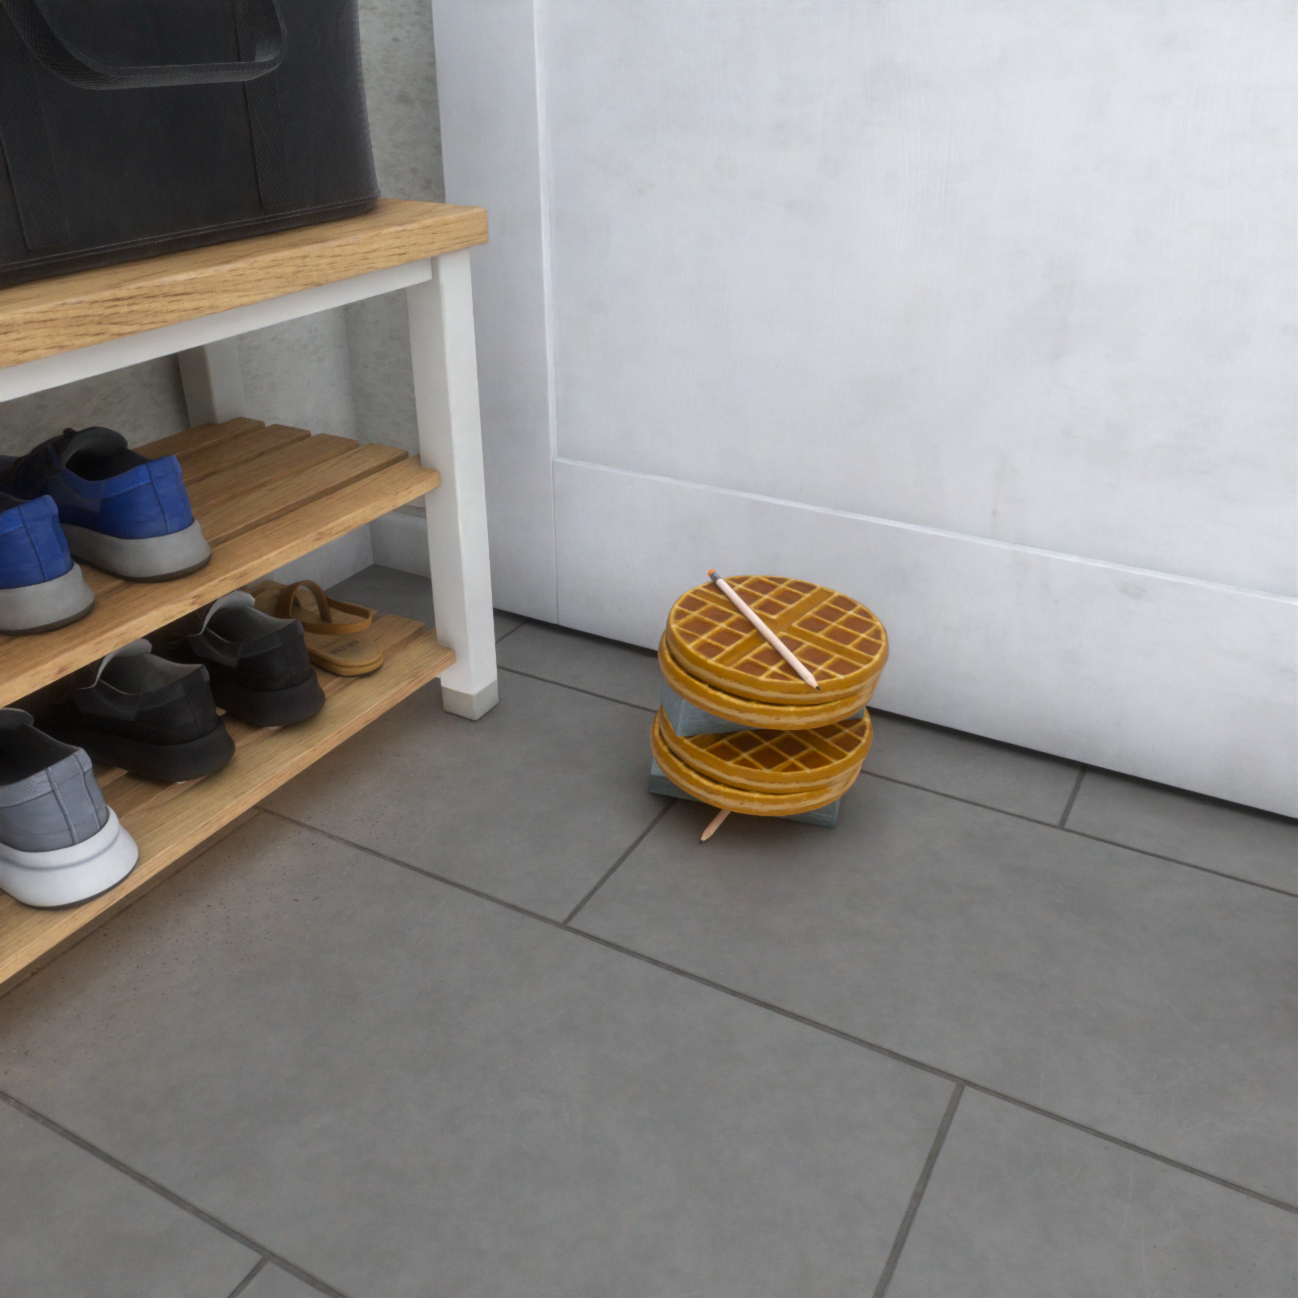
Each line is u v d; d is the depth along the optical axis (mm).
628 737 1107
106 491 797
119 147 706
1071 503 970
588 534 1208
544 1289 631
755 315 1034
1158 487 931
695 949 857
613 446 1162
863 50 902
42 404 1025
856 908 897
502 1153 705
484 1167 697
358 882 923
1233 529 918
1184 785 1013
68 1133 718
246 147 784
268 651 939
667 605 1198
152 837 851
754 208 994
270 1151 706
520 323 1141
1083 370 922
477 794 1026
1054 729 1049
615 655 1246
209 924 880
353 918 886
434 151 1179
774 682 865
